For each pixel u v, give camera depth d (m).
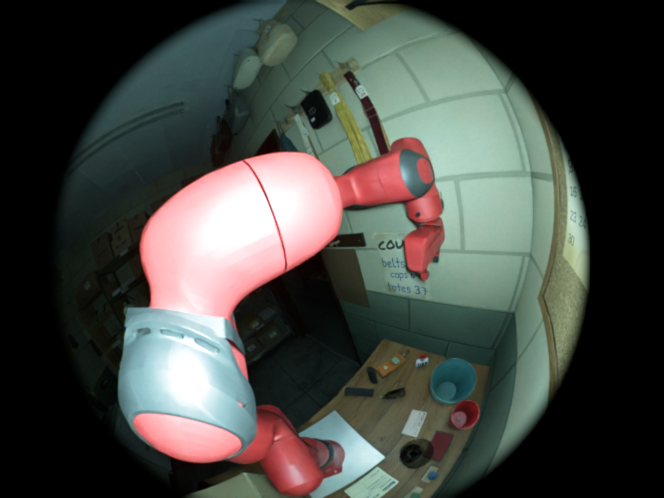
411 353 0.610
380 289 0.722
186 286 0.074
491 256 0.294
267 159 0.097
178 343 0.053
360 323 0.978
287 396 1.321
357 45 0.183
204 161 1.635
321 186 0.110
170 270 0.068
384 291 0.709
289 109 0.537
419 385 0.447
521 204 0.164
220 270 0.085
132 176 0.771
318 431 0.401
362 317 0.935
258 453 0.106
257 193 0.087
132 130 0.322
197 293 0.079
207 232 0.075
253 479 0.131
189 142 1.057
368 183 0.262
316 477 0.105
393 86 0.247
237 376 0.072
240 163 0.093
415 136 0.313
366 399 0.494
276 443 0.170
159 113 0.420
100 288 0.580
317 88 0.378
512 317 0.257
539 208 0.107
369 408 0.449
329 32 0.166
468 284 0.388
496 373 0.231
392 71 0.209
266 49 0.225
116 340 0.671
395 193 0.237
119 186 0.684
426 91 0.199
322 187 0.111
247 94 0.628
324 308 2.672
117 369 0.552
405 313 0.666
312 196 0.106
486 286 0.333
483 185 0.240
